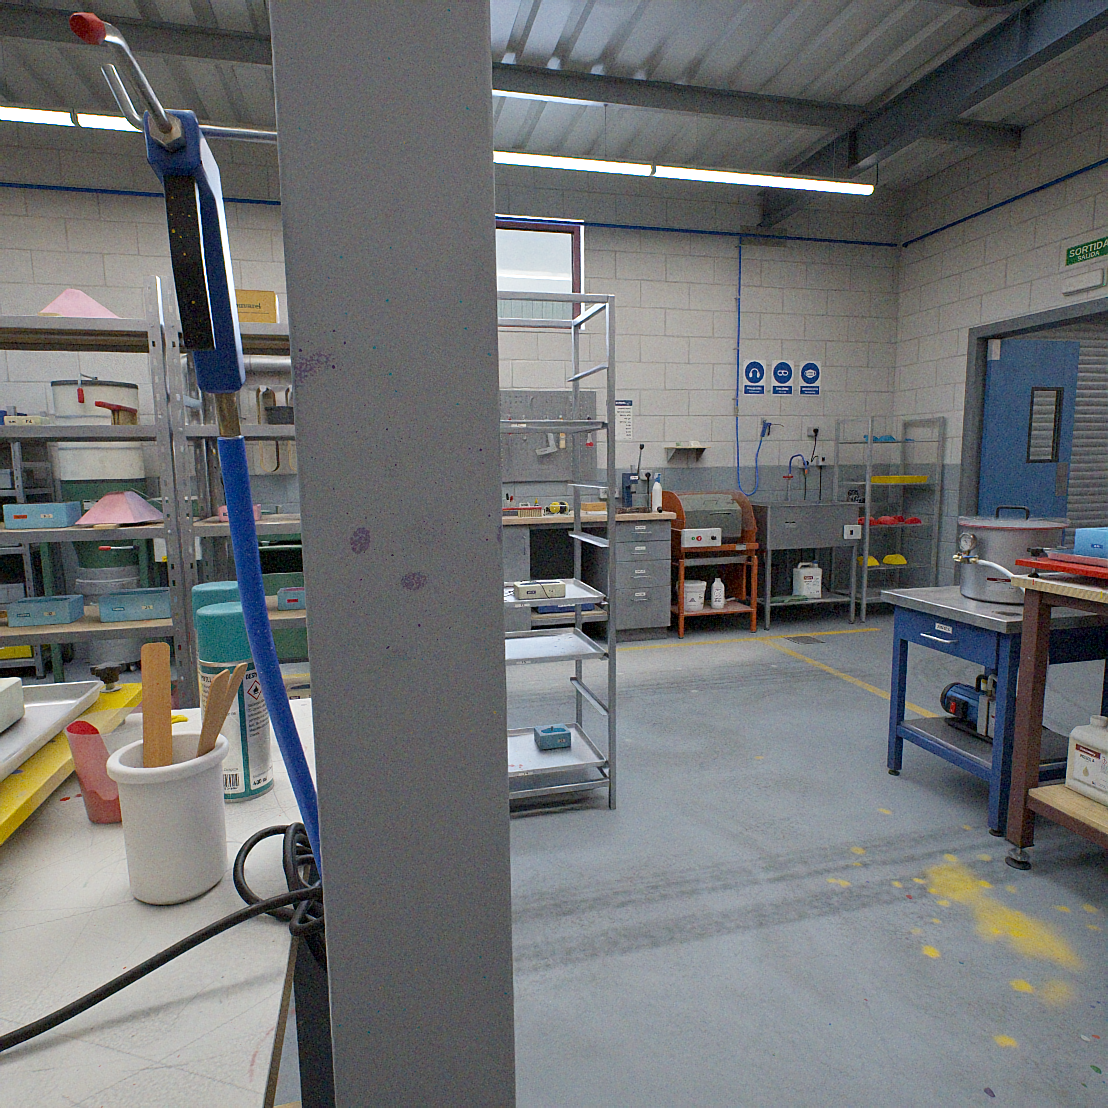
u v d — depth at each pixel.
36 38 3.412
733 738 3.264
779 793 2.720
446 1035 0.400
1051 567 2.021
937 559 5.649
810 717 3.515
